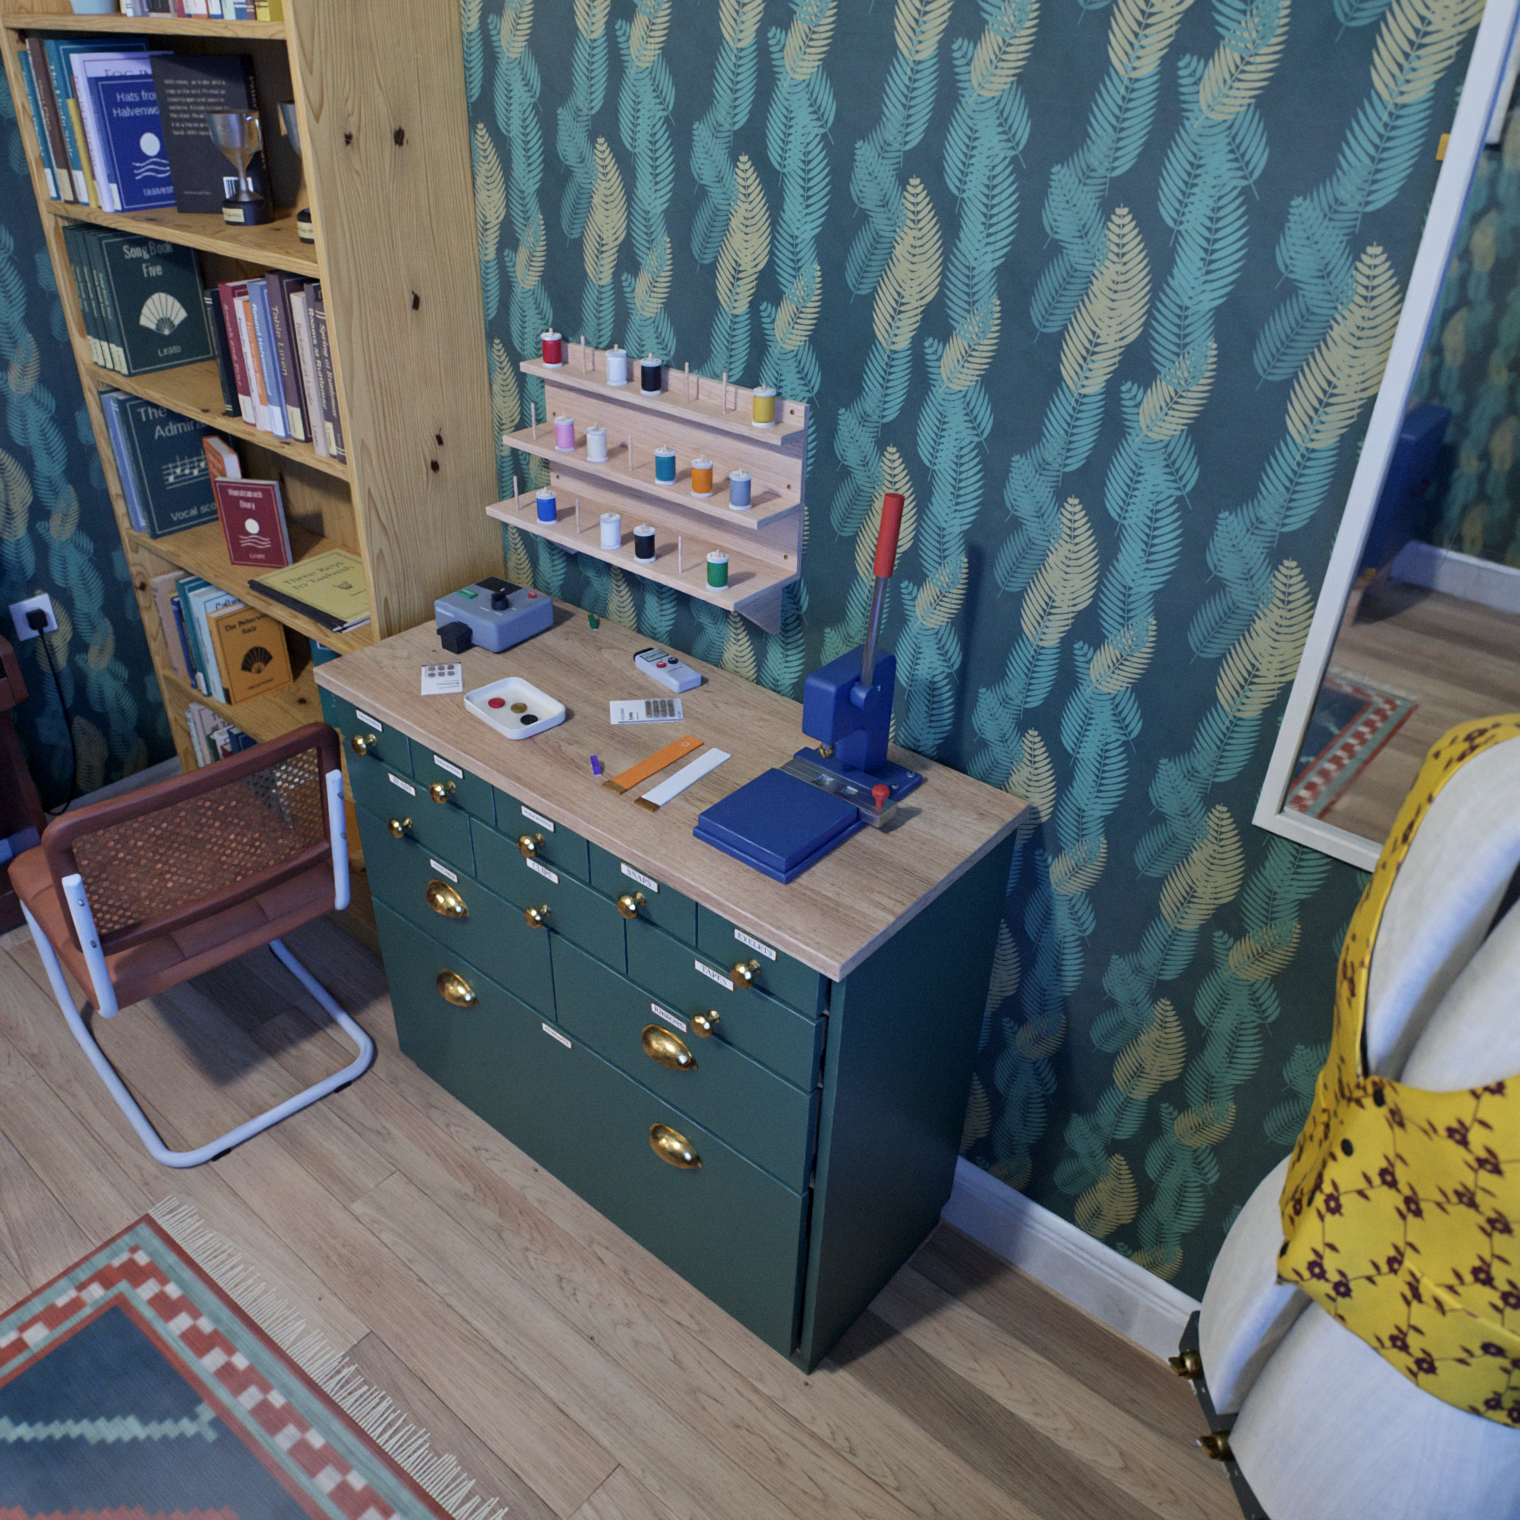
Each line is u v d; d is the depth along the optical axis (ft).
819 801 5.094
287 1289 6.443
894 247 4.734
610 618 6.799
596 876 5.274
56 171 7.144
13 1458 5.591
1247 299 3.975
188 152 6.701
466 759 5.519
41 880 6.934
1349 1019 2.994
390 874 6.613
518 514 6.229
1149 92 3.902
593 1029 5.849
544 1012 6.104
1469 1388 2.859
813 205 4.889
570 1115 6.394
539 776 5.385
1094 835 5.269
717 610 6.218
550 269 5.992
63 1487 5.494
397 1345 6.202
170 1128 7.317
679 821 5.133
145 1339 6.142
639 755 5.556
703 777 5.420
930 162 4.491
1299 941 4.826
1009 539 4.943
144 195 6.934
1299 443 4.057
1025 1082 6.168
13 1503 5.418
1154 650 4.724
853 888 4.791
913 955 5.011
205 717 9.215
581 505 6.360
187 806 7.593
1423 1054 2.717
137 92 6.691
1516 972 2.498
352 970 8.553
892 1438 5.883
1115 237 4.170
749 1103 5.228
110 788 9.492
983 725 5.417
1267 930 4.901
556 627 6.614
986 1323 6.422
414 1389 6.010
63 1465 5.579
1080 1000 5.705
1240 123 3.767
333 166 5.485
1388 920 2.910
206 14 5.549
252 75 6.539
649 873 4.946
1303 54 3.576
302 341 6.102
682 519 6.062
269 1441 5.734
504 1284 6.526
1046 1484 5.709
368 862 6.735
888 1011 5.026
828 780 5.253
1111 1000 5.583
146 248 7.371
